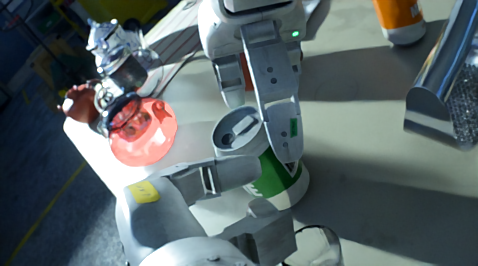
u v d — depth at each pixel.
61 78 3.276
